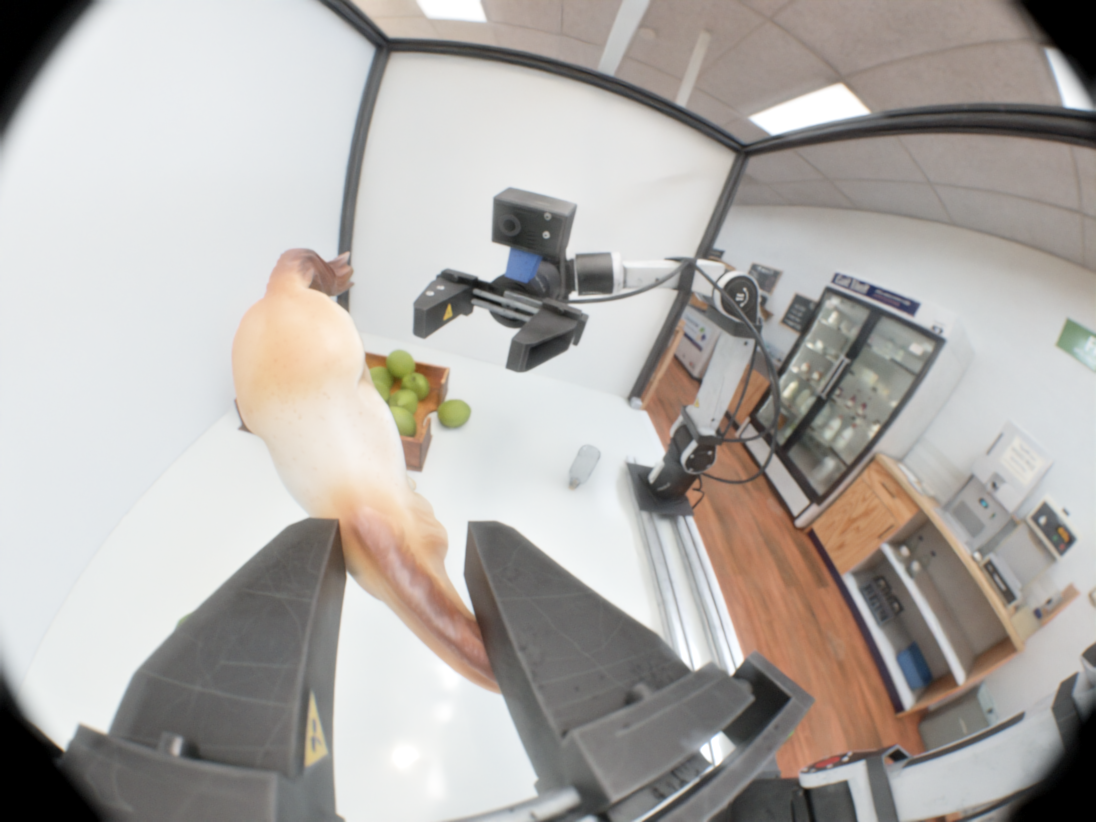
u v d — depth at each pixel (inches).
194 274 10.34
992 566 21.21
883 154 43.89
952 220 41.48
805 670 38.01
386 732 7.13
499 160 23.06
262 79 7.64
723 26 34.20
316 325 3.09
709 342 150.00
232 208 11.27
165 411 10.19
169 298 9.01
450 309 9.29
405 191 23.96
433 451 21.25
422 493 18.01
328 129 15.93
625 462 26.39
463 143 21.86
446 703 9.03
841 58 24.59
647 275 13.97
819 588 57.89
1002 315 31.06
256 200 12.95
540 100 19.85
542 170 23.78
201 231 9.68
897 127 6.70
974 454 39.03
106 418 5.92
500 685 2.27
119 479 6.72
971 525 32.53
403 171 22.79
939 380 46.04
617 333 33.41
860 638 44.48
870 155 48.62
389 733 7.14
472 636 2.77
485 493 19.73
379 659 9.58
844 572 57.87
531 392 32.35
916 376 47.41
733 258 179.30
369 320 31.34
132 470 7.70
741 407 120.70
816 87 38.14
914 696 24.59
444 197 24.71
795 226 123.69
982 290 36.78
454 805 5.42
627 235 27.40
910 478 52.45
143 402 8.43
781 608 51.28
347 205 23.03
